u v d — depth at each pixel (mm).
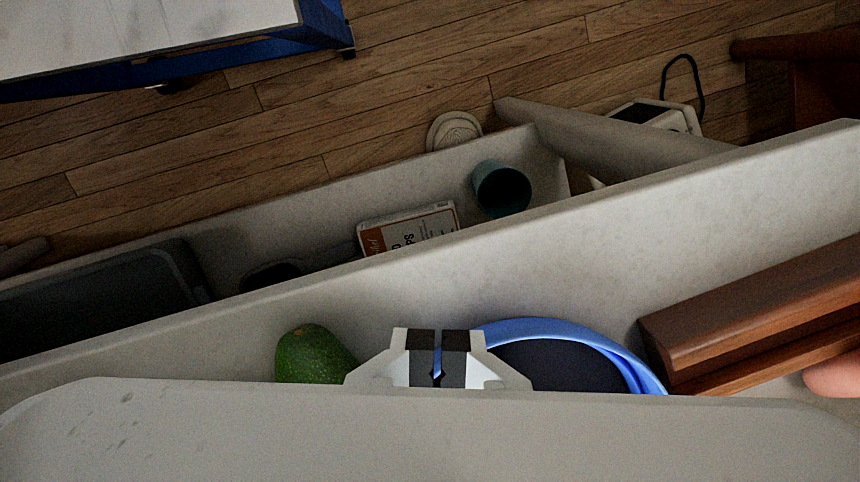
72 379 293
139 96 984
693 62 1038
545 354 308
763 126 1104
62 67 329
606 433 112
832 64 898
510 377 145
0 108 973
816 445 110
